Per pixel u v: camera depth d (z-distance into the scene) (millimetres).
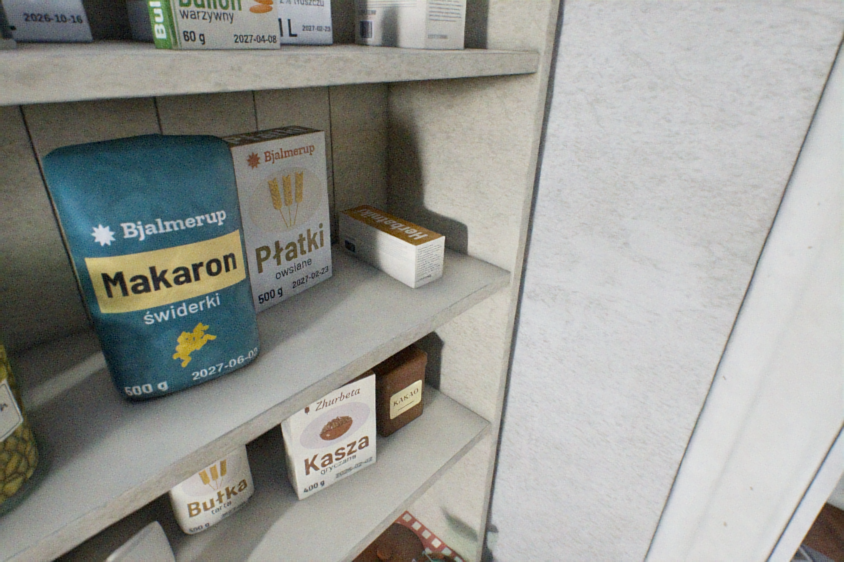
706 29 491
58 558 589
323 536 624
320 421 633
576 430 766
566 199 654
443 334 833
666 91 533
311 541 617
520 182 635
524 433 846
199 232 386
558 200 663
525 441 851
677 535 665
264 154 511
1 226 445
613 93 571
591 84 585
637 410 681
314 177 579
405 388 764
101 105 473
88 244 352
